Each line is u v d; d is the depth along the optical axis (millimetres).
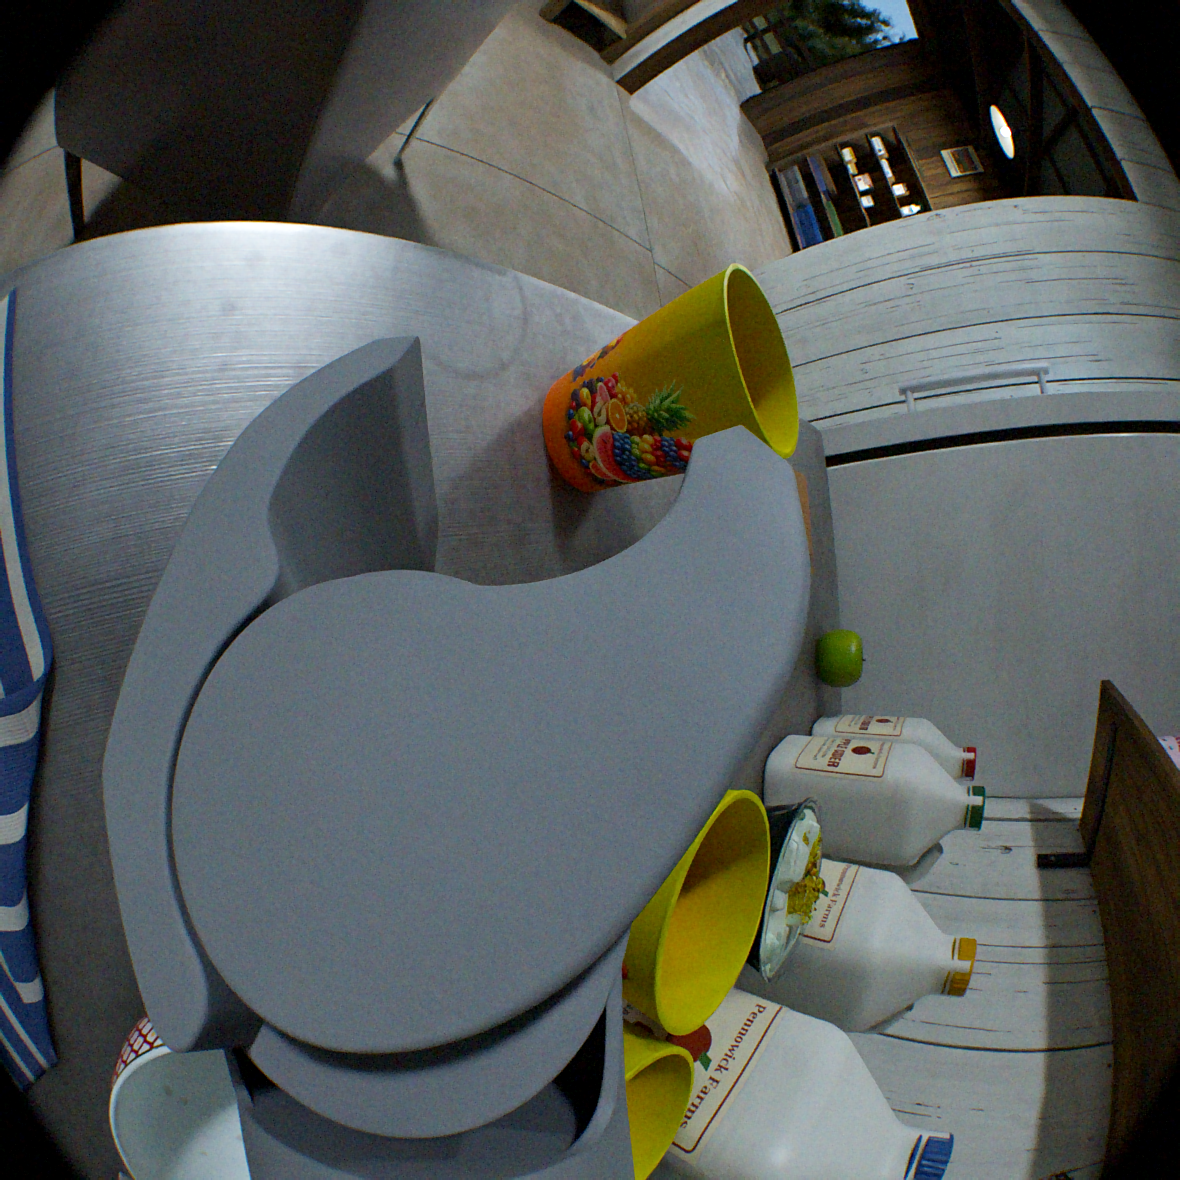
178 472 113
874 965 209
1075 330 571
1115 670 360
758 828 163
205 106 175
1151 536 276
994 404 502
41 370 52
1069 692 442
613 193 1487
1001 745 553
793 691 519
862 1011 212
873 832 353
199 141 215
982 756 583
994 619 557
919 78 1934
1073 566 426
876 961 209
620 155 1541
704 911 175
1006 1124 109
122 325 83
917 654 677
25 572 57
